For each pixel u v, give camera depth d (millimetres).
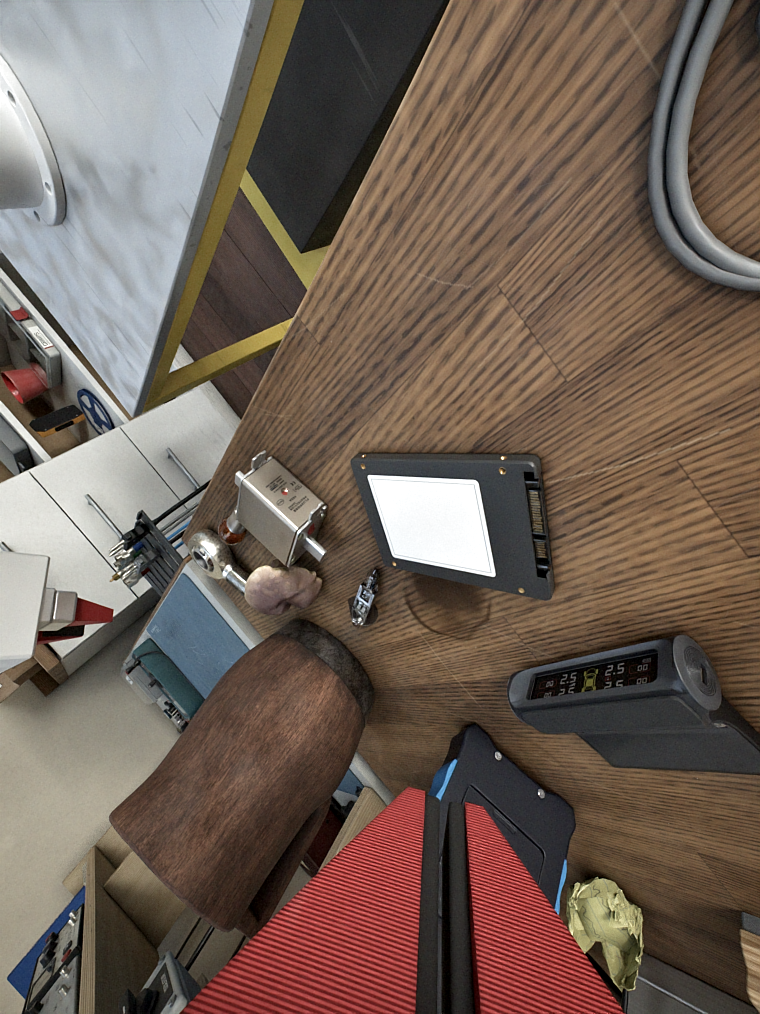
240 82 261
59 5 304
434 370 177
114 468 1251
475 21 116
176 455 1365
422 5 451
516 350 153
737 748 178
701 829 226
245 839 275
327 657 348
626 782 241
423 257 155
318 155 592
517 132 122
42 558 240
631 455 149
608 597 184
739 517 140
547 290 138
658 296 123
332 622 355
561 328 141
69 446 1680
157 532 512
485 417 174
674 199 107
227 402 1613
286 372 230
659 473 147
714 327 119
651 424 140
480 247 143
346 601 322
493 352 159
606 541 171
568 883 348
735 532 143
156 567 596
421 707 341
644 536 161
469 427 181
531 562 190
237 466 313
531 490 173
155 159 323
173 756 299
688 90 97
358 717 348
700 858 238
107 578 1145
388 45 484
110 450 1263
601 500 164
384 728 408
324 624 366
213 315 1399
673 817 234
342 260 175
